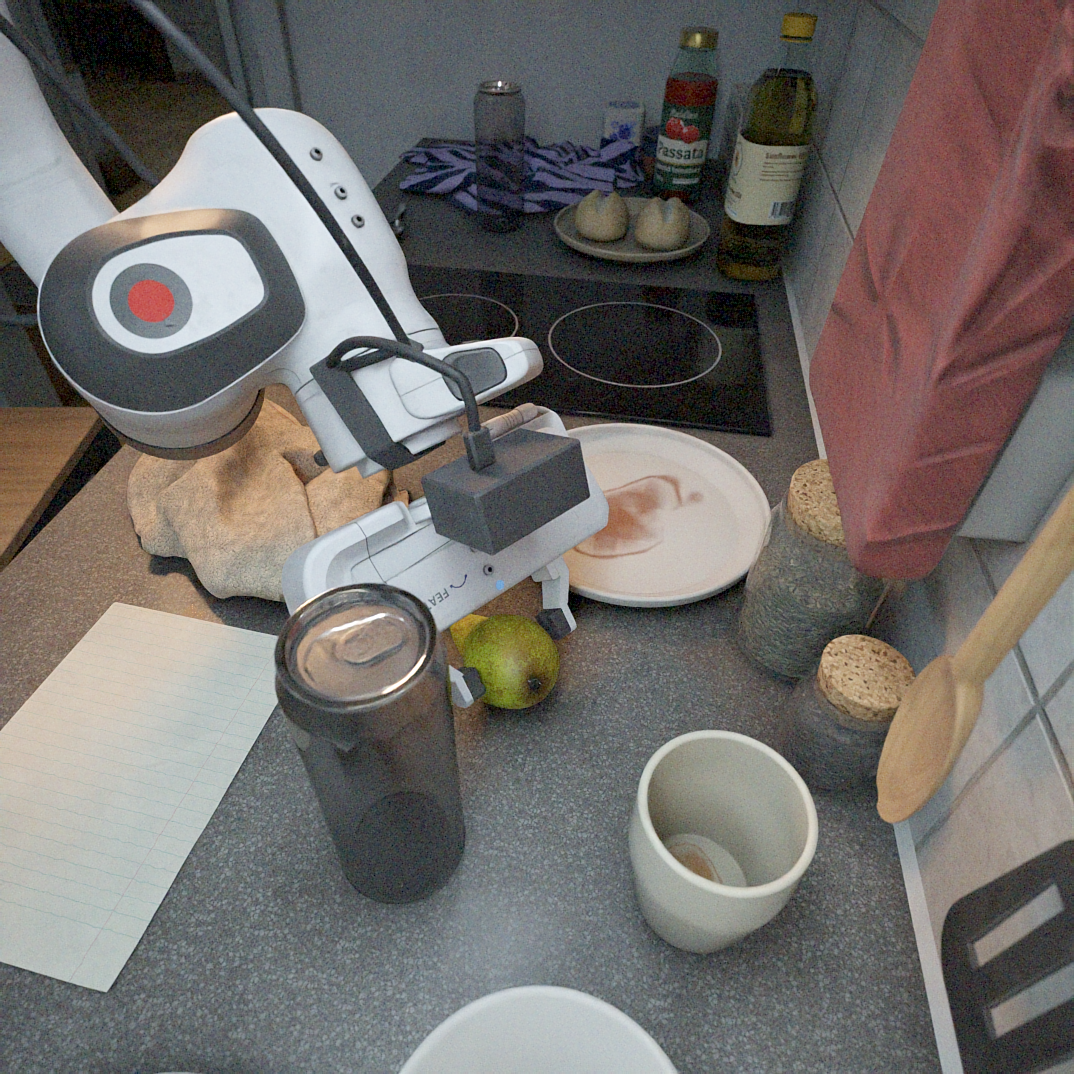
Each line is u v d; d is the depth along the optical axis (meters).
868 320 0.356
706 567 0.540
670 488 0.606
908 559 0.302
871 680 0.372
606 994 0.342
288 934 0.358
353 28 1.241
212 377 0.337
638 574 0.533
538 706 0.456
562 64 1.228
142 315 0.317
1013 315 0.235
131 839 0.389
